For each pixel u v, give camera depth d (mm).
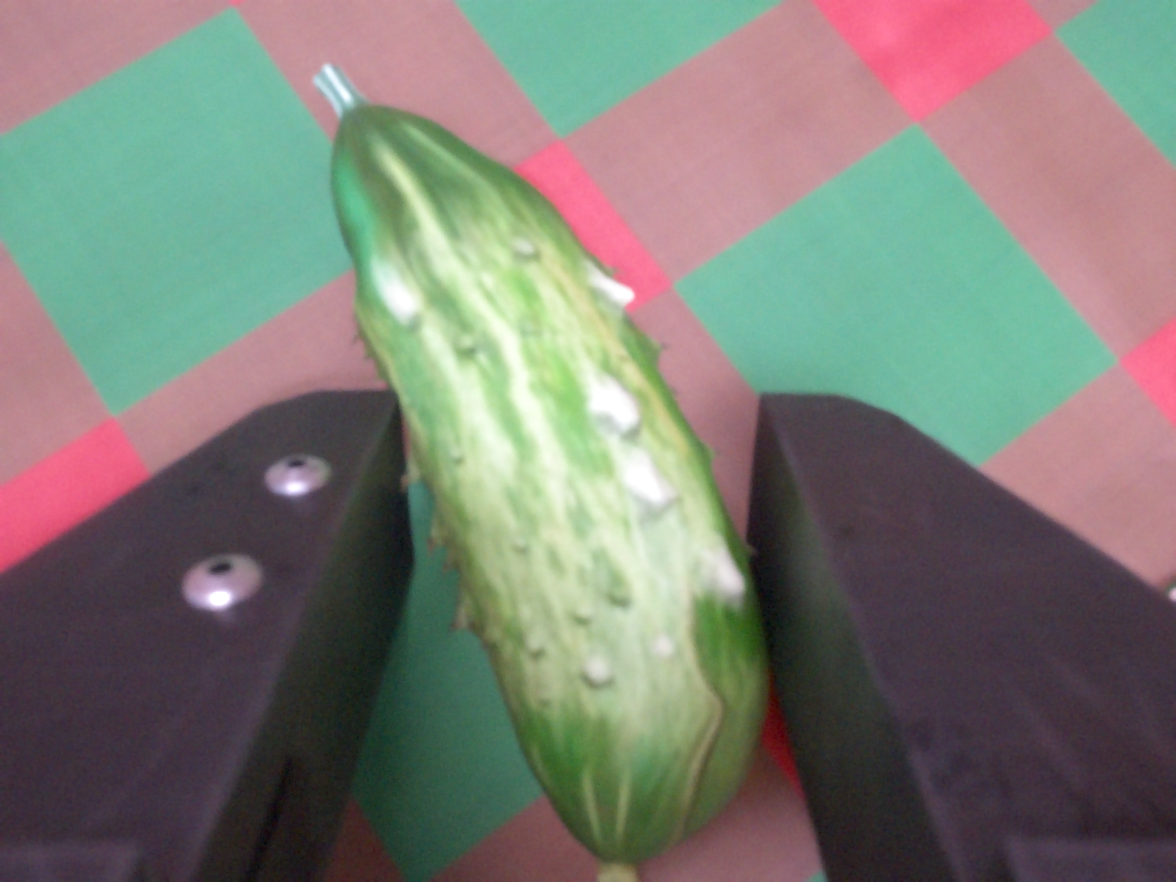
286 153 141
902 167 145
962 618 75
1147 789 60
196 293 136
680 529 101
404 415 113
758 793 124
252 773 63
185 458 97
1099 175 146
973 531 87
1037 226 143
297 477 91
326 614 81
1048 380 138
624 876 105
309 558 81
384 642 105
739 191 143
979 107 147
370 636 98
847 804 76
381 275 108
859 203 143
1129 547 133
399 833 121
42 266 136
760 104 146
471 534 104
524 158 142
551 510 99
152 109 142
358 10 147
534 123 144
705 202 142
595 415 102
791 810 123
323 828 81
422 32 146
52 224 137
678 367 136
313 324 135
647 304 138
